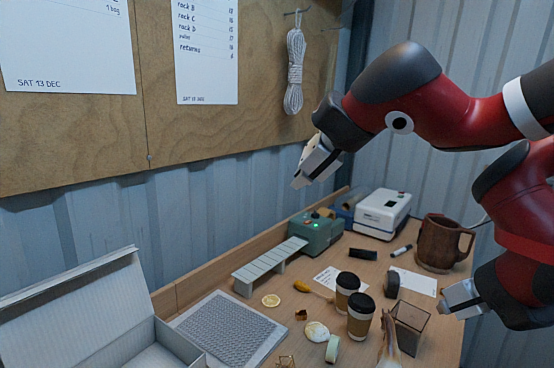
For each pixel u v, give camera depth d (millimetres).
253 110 930
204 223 902
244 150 936
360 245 1150
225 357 624
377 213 1164
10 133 466
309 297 840
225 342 661
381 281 930
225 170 904
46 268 575
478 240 1355
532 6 1079
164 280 802
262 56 909
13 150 474
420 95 389
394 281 841
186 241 836
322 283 903
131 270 614
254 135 961
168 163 717
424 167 1437
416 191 1485
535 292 386
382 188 1445
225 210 944
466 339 1503
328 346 621
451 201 1400
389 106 407
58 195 557
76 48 511
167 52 652
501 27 1154
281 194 1213
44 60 479
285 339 692
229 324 713
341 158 510
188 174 800
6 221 499
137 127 633
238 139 902
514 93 346
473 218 1347
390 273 861
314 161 514
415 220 1416
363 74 422
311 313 779
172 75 674
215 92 786
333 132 470
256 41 873
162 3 619
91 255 625
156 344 656
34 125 489
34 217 541
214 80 774
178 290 744
